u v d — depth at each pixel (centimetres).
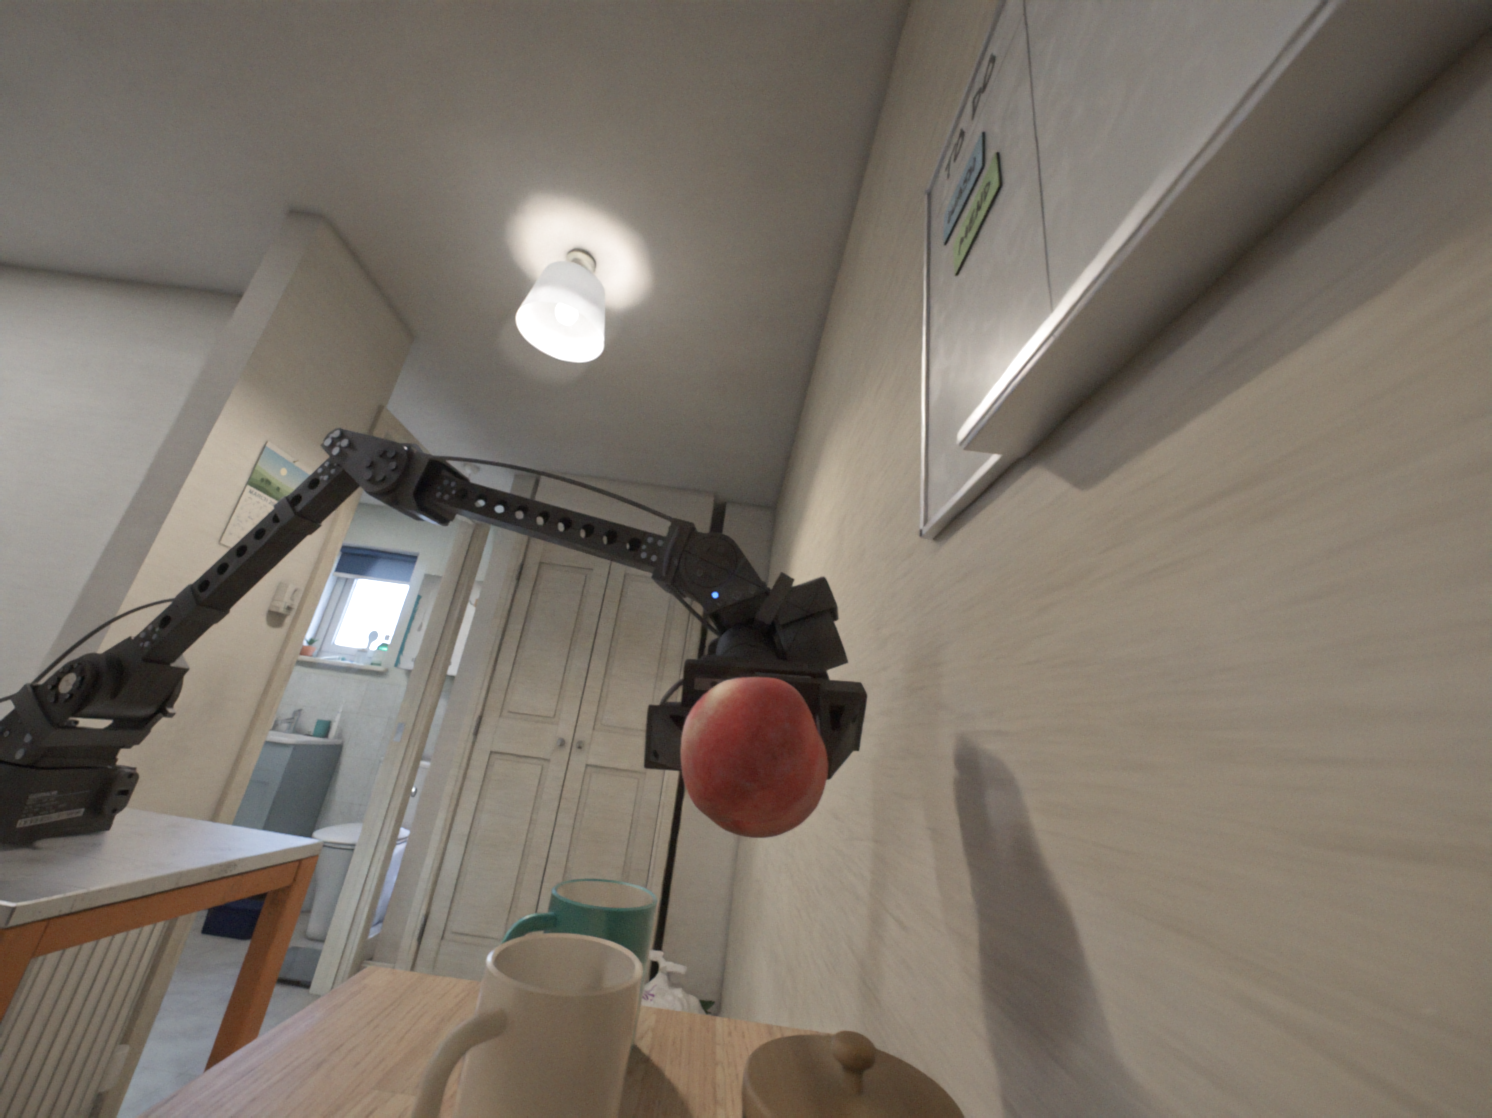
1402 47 14.7
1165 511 22.9
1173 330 23.8
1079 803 25.8
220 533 142.6
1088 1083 23.0
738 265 159.0
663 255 159.1
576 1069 25.5
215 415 138.2
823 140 123.8
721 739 29.5
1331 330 17.1
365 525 393.3
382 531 392.1
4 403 182.5
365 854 232.2
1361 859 14.5
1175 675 21.3
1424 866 13.3
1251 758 17.9
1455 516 13.6
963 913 35.4
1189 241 20.4
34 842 55.1
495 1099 24.8
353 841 267.8
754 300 170.6
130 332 193.2
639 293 174.1
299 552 169.1
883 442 74.4
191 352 191.2
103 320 194.6
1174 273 21.7
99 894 46.5
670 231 151.3
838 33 105.3
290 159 145.8
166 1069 165.3
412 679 257.7
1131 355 26.0
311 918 267.1
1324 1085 14.7
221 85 129.9
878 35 104.8
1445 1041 12.5
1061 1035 25.0
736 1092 36.9
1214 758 19.2
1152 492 23.8
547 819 248.6
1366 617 15.2
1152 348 25.0
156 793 135.0
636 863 243.8
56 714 57.4
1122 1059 21.4
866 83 112.4
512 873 241.7
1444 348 14.2
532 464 301.4
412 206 154.6
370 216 159.7
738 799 29.0
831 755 34.8
